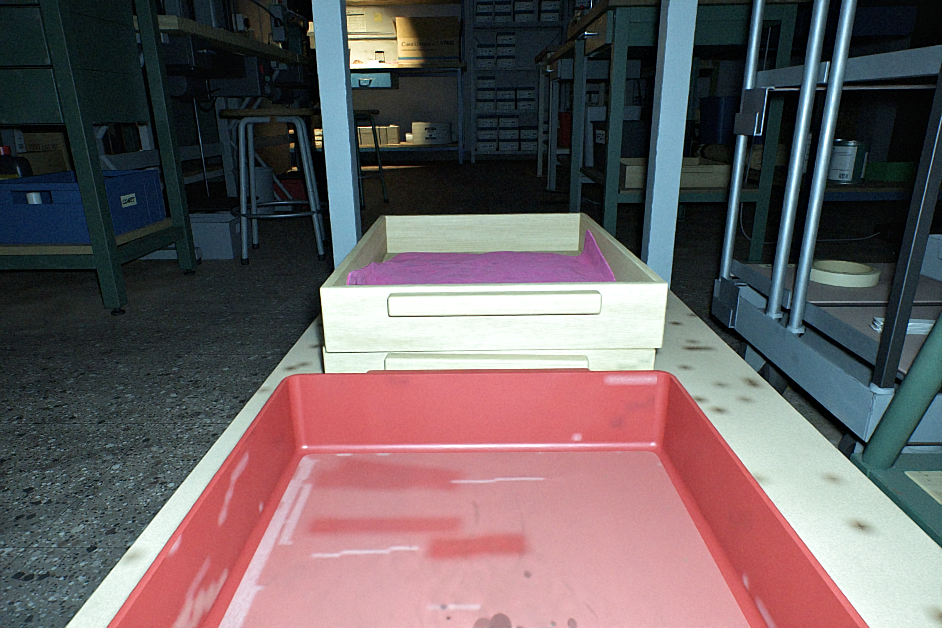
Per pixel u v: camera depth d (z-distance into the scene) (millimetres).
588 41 2122
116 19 1595
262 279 1867
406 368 535
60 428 988
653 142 902
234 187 3023
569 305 507
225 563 345
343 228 934
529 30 5959
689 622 320
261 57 2679
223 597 338
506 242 891
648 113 3780
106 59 1552
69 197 1487
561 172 4989
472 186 4130
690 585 345
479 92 5779
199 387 1131
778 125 1849
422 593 342
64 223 1508
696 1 823
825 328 724
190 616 302
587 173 2521
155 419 1013
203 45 1959
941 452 654
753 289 1018
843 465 465
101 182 1461
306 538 387
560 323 529
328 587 347
